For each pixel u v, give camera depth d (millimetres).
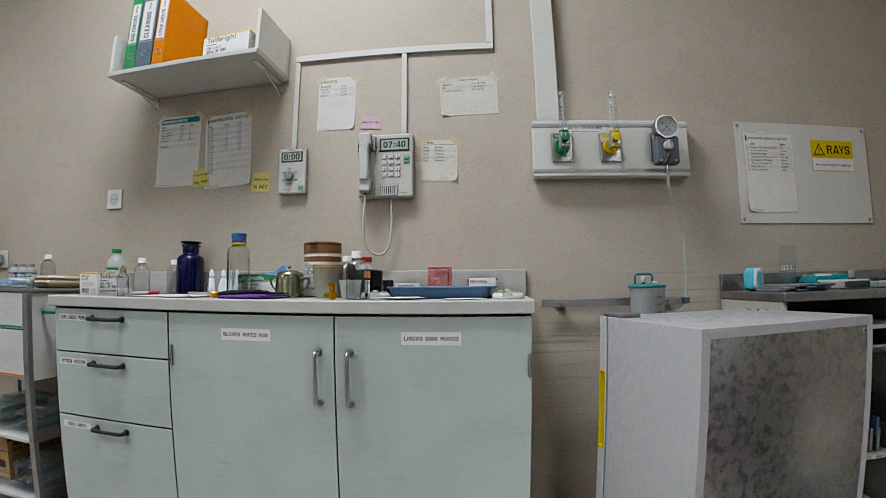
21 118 2090
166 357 1433
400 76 1880
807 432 877
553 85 1772
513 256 1798
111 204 1981
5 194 2075
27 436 1488
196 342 1424
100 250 1985
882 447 1251
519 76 1832
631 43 1795
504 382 1324
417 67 1875
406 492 1334
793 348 882
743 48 1746
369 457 1350
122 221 1979
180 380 1423
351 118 1889
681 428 902
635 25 1797
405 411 1347
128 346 1450
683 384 906
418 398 1346
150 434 1426
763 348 872
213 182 1937
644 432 1043
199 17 1911
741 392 861
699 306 1715
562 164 1738
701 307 1714
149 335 1443
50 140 2056
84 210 2007
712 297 1712
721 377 857
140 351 1444
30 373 1471
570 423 1741
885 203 1648
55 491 1518
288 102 1923
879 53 1677
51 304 1482
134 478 1425
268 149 1920
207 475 1398
